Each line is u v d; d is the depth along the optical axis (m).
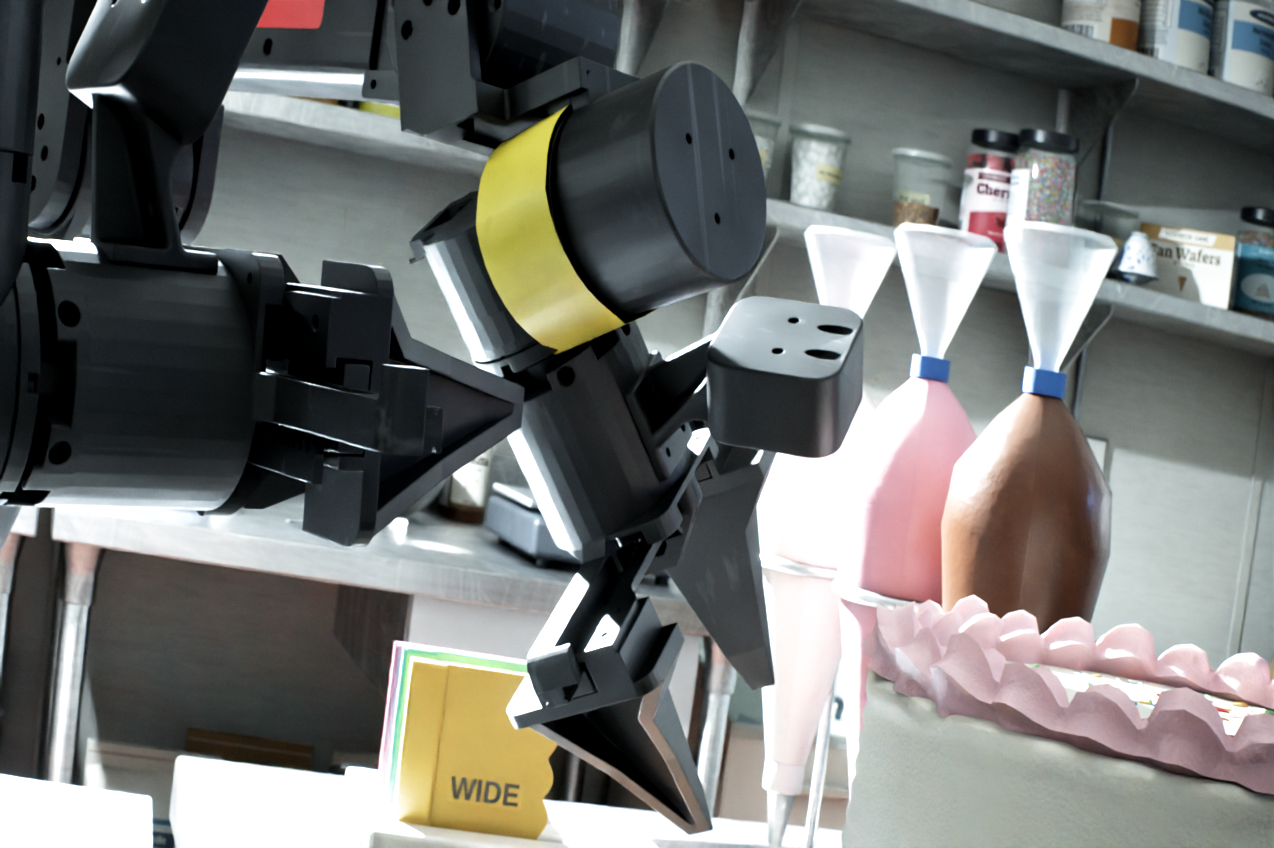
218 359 0.449
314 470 0.451
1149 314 3.255
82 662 2.401
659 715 0.615
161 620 3.114
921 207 3.242
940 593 0.940
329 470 0.471
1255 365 3.623
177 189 0.810
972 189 3.297
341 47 0.664
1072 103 3.424
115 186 0.454
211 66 0.443
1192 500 3.608
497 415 0.522
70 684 2.392
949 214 3.416
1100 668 0.574
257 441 0.475
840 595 0.963
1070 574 0.824
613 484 0.622
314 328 0.452
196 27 0.439
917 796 0.459
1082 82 3.345
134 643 3.106
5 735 3.064
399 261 3.165
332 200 3.128
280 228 3.110
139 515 2.392
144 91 0.437
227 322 0.453
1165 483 3.587
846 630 0.970
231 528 2.438
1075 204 3.190
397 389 0.413
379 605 2.718
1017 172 3.196
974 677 0.446
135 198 0.458
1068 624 0.575
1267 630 3.685
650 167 0.550
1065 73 3.301
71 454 0.432
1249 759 0.402
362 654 2.807
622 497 0.624
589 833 1.173
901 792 0.466
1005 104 3.428
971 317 3.445
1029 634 0.566
